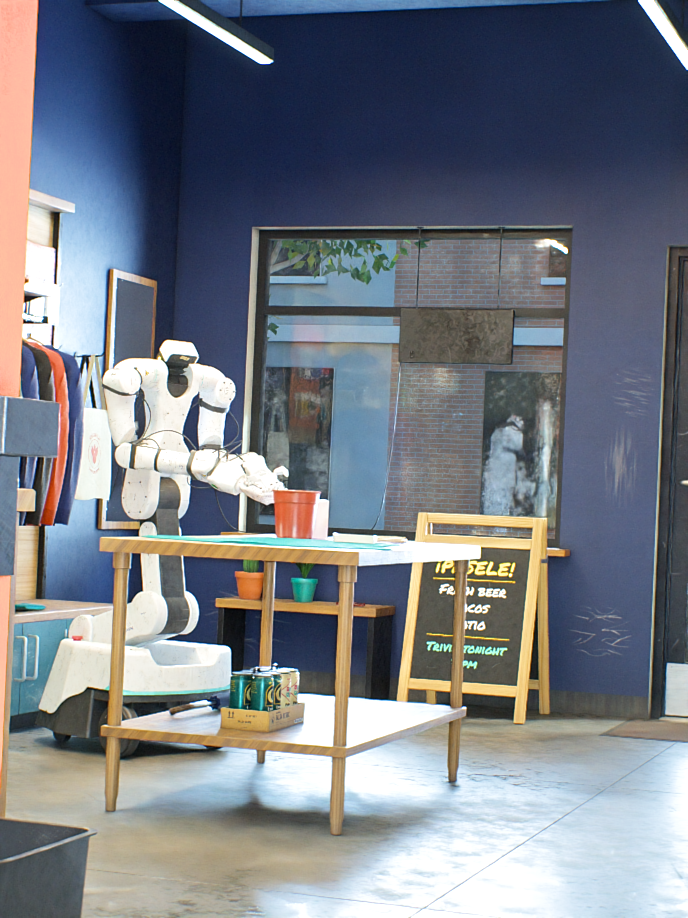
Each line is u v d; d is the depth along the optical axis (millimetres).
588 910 4544
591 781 6676
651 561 8745
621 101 8863
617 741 7850
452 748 6522
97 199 8731
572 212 8921
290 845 5212
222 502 9446
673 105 8784
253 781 6333
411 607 8594
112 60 8826
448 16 9151
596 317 8867
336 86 9325
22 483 7119
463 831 5553
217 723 5801
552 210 8952
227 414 9454
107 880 4644
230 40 7559
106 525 8885
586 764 7110
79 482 8421
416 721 6081
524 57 9022
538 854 5241
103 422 8636
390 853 5160
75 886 3147
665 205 8780
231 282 9471
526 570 8485
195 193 9551
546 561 8575
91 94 8639
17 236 1738
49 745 6983
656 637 8786
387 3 8293
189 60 9586
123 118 8954
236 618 9265
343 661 5396
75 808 5653
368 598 9182
